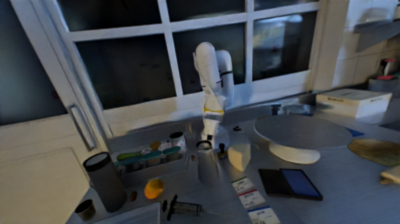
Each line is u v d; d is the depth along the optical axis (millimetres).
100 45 3496
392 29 815
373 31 888
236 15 876
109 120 920
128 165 543
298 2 6060
